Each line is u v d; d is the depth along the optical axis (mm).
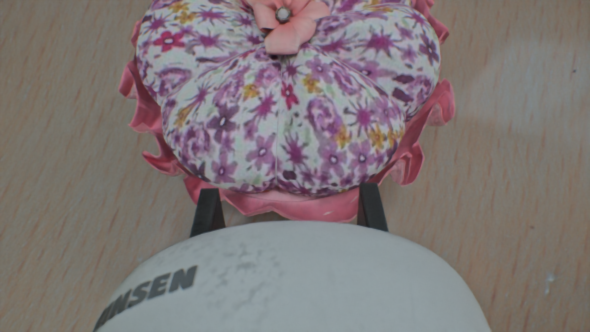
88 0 250
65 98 237
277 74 140
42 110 235
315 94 129
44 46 244
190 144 138
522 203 221
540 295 211
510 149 227
